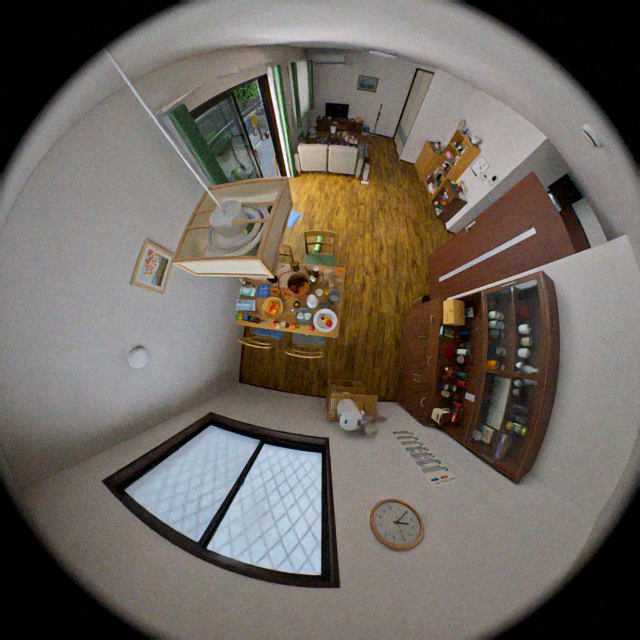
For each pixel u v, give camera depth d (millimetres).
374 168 2481
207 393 1331
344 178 2431
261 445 993
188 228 401
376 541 284
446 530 247
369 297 2206
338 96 1627
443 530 253
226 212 395
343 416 1125
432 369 1340
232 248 472
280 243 526
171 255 749
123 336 496
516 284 603
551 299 381
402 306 2198
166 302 802
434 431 1157
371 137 2652
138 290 568
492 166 885
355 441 1077
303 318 1464
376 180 2437
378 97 1481
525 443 358
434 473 635
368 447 996
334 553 242
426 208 2385
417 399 1479
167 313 824
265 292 1485
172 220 670
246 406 1411
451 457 747
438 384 1265
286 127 1331
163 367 804
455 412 1146
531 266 603
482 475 482
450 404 1250
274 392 1962
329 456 871
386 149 2588
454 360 1290
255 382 2099
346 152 1774
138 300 578
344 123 2349
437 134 1499
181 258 421
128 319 524
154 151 301
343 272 1513
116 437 350
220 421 1088
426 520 334
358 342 2152
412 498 486
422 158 2095
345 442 1059
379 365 2124
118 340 463
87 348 280
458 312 1188
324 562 232
